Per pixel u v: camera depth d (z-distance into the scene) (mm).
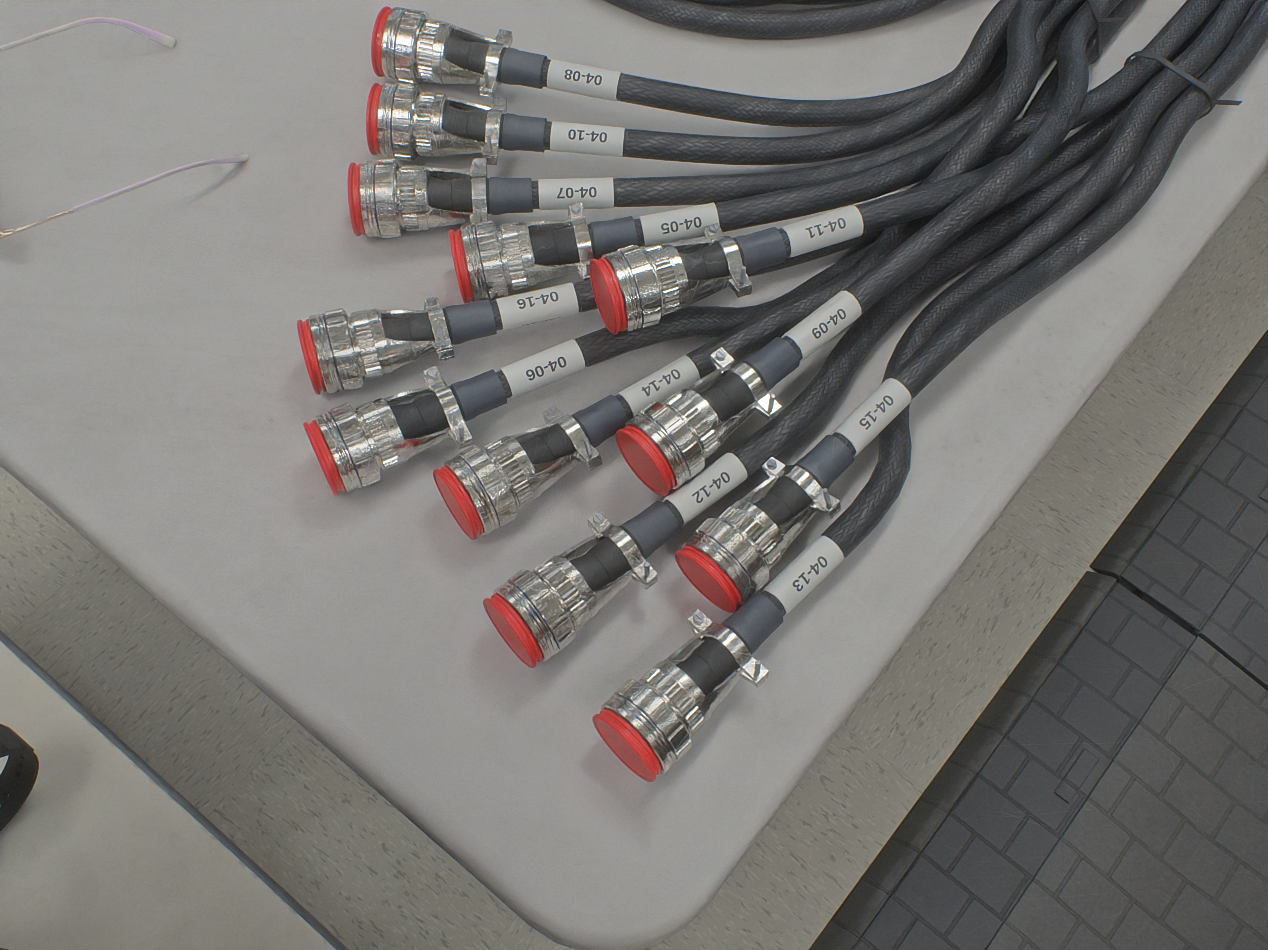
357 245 755
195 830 607
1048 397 722
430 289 743
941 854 1319
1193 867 1336
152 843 604
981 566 1482
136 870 598
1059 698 1394
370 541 673
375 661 645
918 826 1338
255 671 644
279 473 689
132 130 787
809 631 658
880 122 779
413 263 750
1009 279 727
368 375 694
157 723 1377
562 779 621
